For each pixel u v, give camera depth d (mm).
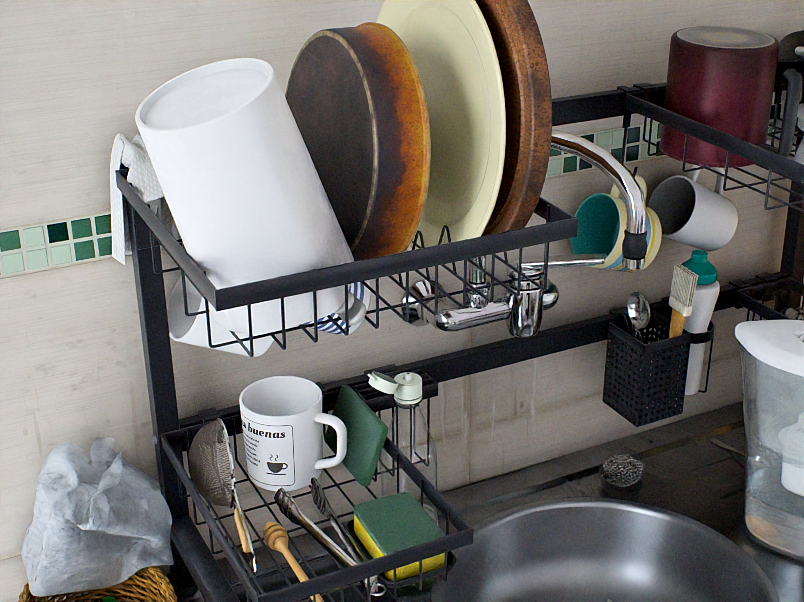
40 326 1201
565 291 1517
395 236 996
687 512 1498
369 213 968
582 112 1365
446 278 1420
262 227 886
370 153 955
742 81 1271
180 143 846
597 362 1591
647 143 1491
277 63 1217
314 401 1265
